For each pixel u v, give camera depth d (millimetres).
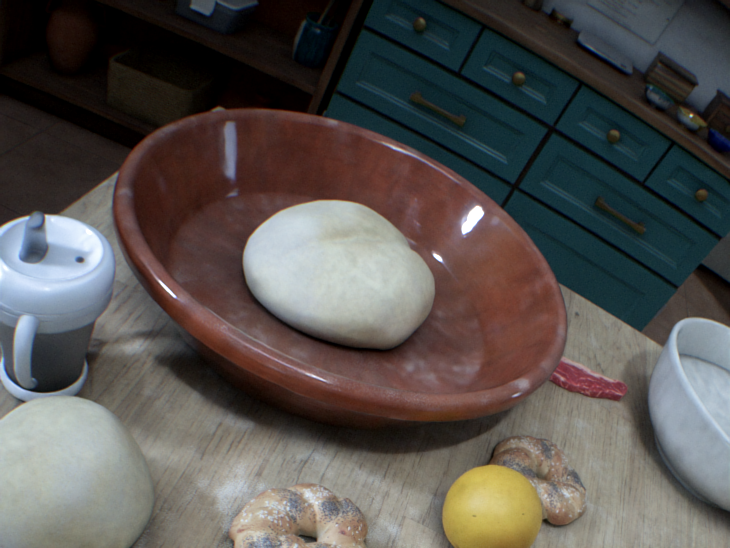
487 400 497
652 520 669
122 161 1823
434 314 655
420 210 687
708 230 1727
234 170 586
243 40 1663
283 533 439
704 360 786
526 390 528
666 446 689
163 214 511
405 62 1495
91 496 345
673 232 1738
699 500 729
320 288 524
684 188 1638
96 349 464
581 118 1546
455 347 643
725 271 3418
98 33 1700
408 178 674
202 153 544
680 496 715
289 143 613
